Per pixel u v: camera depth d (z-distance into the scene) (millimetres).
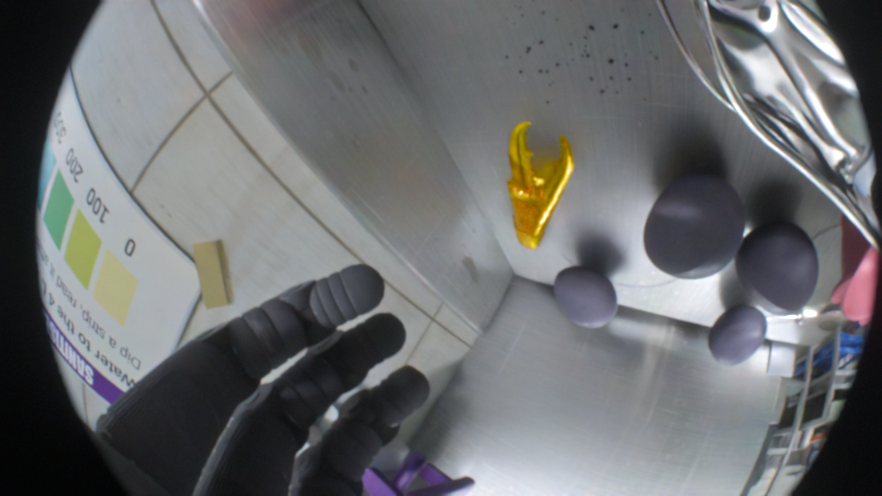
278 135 144
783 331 114
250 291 143
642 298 250
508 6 106
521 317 361
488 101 169
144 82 55
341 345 66
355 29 145
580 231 227
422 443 292
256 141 133
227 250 128
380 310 238
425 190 228
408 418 292
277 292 160
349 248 204
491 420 283
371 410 62
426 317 289
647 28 76
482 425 283
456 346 345
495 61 140
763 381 122
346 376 64
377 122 179
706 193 89
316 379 56
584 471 193
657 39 77
